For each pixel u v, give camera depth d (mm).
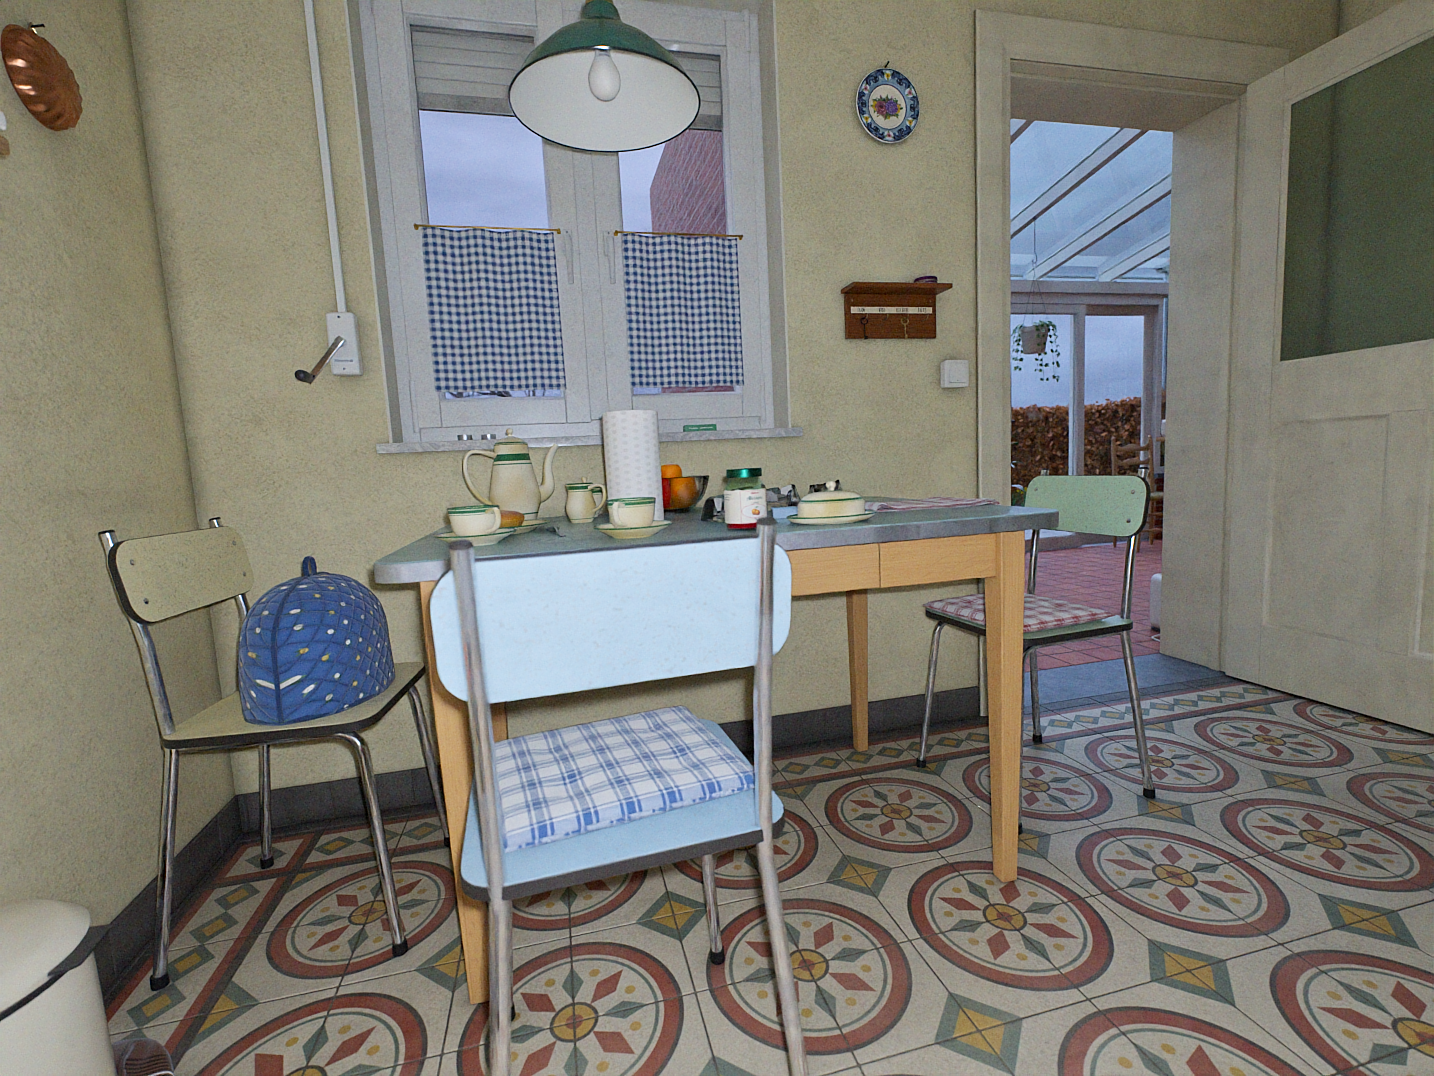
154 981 1160
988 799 1658
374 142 1727
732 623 712
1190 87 2198
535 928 1272
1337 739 1885
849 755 1943
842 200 1912
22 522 1071
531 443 1755
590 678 680
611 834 764
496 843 668
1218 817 1527
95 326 1285
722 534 1105
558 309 1849
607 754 906
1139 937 1169
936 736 2042
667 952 1192
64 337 1199
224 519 1612
